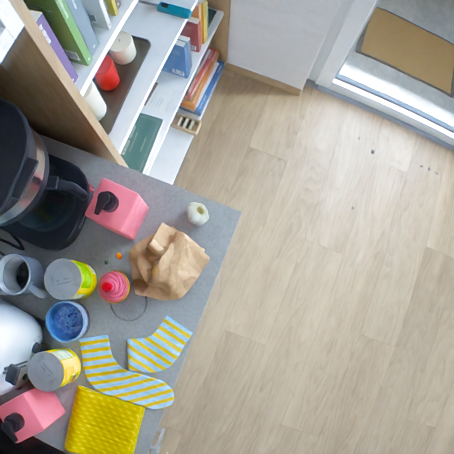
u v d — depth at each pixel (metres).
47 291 0.748
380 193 1.805
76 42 0.596
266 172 1.809
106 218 0.709
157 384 0.782
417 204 1.801
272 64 1.723
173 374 0.788
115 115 0.982
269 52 1.642
